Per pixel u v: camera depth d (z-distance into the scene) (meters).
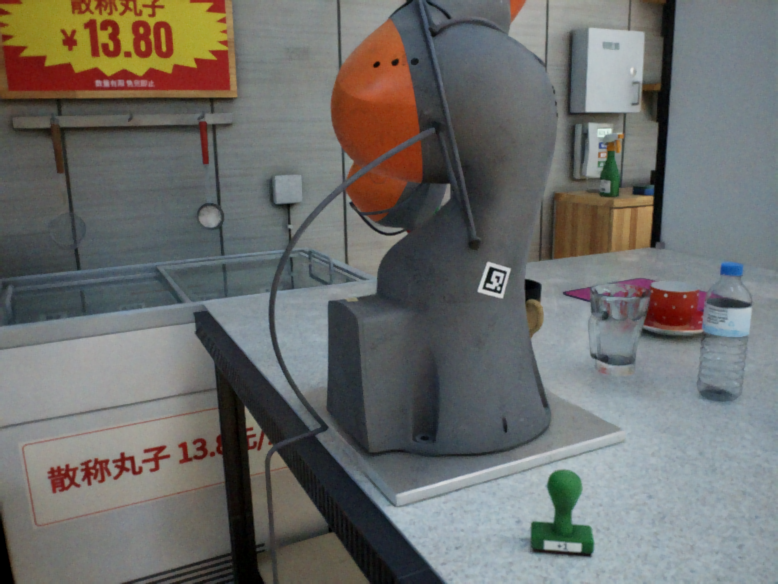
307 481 0.742
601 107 2.488
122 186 1.884
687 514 0.609
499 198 0.682
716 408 0.836
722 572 0.527
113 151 1.855
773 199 1.596
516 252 0.710
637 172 2.773
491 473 0.675
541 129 0.676
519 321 0.739
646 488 0.655
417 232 0.741
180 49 1.858
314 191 2.148
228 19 1.900
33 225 1.800
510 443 0.712
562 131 2.552
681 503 0.627
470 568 0.542
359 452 0.714
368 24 2.117
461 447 0.699
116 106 1.835
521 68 0.659
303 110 2.078
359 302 0.730
